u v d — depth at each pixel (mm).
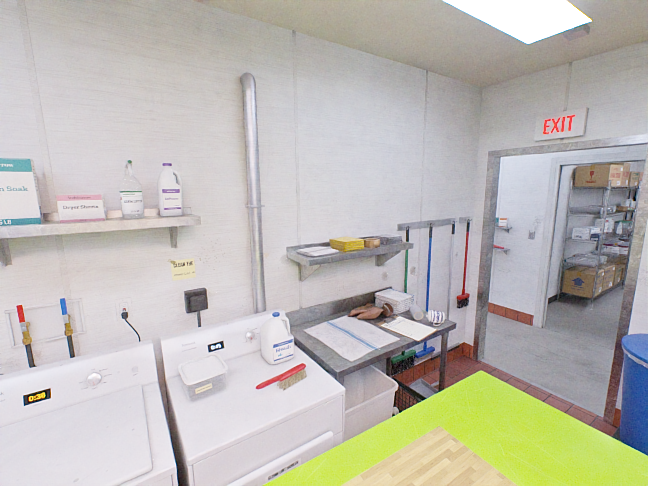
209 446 1100
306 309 2098
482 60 2288
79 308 1436
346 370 1569
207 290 1751
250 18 1677
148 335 1615
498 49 2108
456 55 2195
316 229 2100
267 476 1200
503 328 3985
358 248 2027
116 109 1411
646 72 2021
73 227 1211
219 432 1163
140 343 1504
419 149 2550
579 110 2289
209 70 1601
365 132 2217
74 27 1295
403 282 2668
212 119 1641
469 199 3040
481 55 2200
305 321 2107
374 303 2442
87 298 1448
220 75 1633
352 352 1710
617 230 5117
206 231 1704
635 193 6434
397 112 2359
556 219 3745
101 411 1248
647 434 1805
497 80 2724
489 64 2364
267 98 1789
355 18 1699
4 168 1131
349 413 1761
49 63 1269
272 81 1792
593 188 5093
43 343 1382
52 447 1075
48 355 1398
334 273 2238
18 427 1169
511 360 3250
